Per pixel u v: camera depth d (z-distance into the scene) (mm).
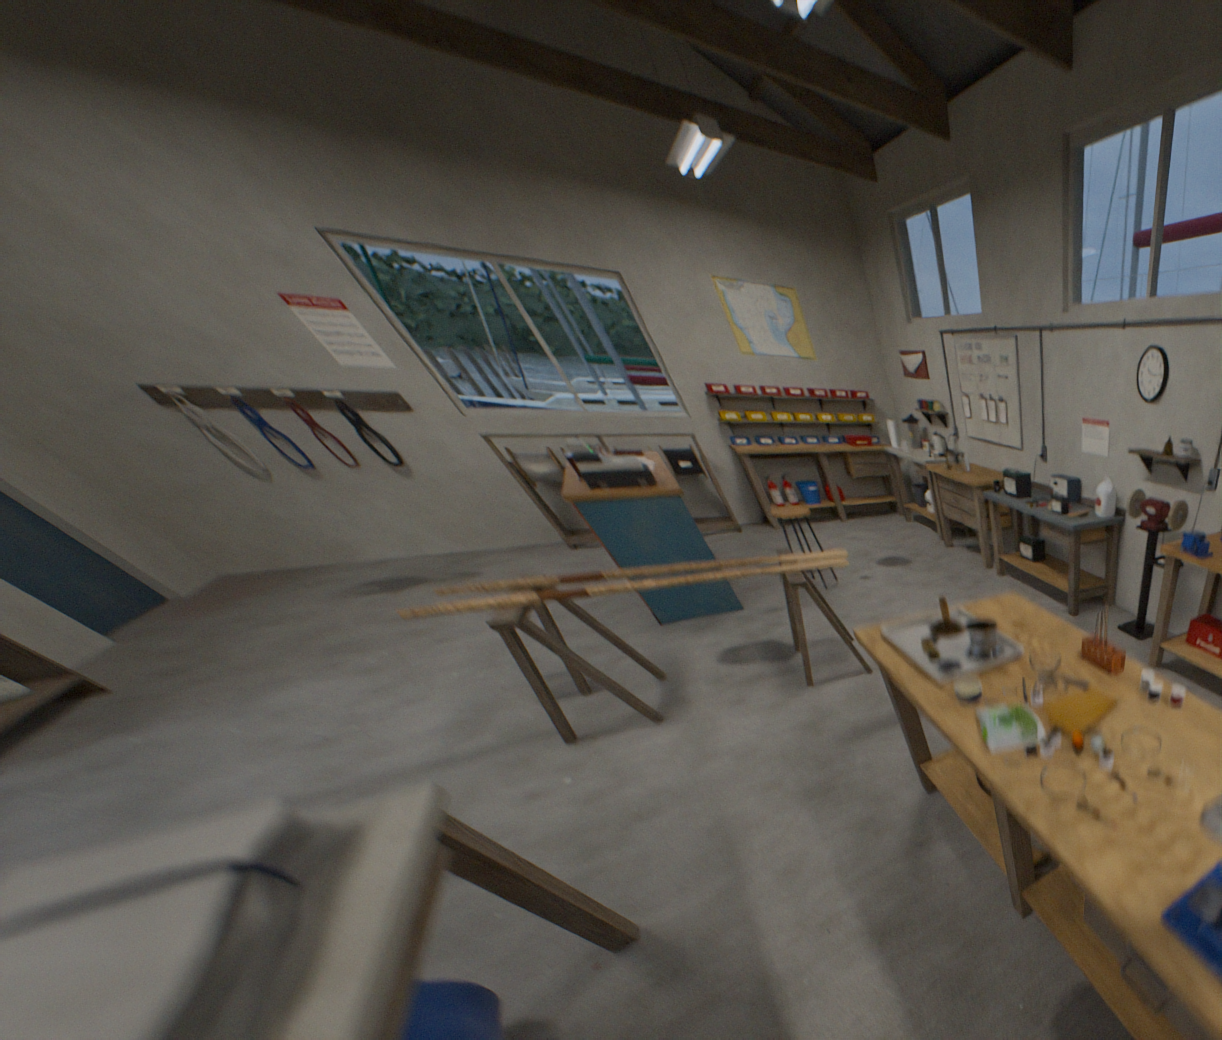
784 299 4745
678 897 1694
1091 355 3219
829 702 2729
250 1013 693
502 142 3380
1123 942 966
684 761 2261
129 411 3077
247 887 782
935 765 2032
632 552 3058
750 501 5488
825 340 5126
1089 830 935
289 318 3241
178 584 3285
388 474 3832
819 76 2810
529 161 3484
